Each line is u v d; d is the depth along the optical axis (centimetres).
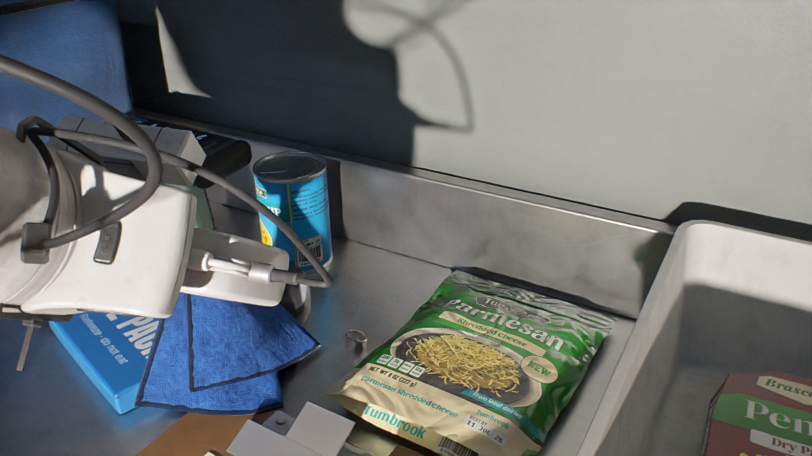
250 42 77.4
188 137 40.4
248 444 51.1
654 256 62.3
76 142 34.5
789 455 44.8
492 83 65.4
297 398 56.8
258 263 37.6
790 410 48.3
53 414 55.2
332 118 76.4
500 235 69.4
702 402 55.7
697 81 56.5
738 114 56.0
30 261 28.9
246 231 81.8
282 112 79.6
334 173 76.5
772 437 46.2
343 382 55.9
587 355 59.4
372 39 69.6
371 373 55.3
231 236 38.1
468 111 67.9
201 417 54.5
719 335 58.2
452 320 61.2
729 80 55.3
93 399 56.7
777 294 55.0
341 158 75.5
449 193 70.2
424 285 71.6
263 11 74.7
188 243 33.9
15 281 30.3
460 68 66.3
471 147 69.5
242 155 67.7
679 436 52.5
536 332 60.2
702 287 57.6
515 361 56.4
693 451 51.1
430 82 68.6
